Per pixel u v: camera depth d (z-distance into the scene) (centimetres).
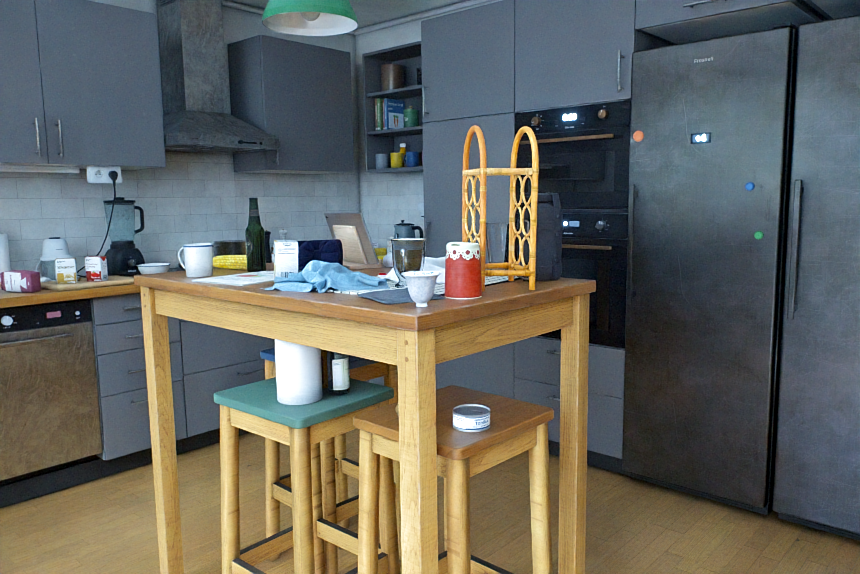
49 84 301.8
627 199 288.8
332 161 424.0
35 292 287.8
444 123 351.9
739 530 258.4
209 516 276.0
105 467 317.0
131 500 291.9
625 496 289.1
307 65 404.4
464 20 336.3
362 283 171.9
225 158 406.9
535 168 157.6
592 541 251.7
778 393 263.6
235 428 183.2
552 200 177.3
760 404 258.2
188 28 357.3
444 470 145.2
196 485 306.5
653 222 278.9
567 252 311.1
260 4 408.9
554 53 304.7
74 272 299.3
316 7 181.1
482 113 334.9
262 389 185.2
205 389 345.2
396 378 233.3
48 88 301.6
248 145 363.4
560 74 303.8
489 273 159.0
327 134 419.5
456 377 365.1
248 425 176.4
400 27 446.1
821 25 231.8
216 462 333.2
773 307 251.6
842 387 239.2
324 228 467.0
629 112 284.1
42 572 235.7
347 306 142.5
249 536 259.1
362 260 220.4
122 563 240.9
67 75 307.0
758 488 262.1
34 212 332.3
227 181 409.1
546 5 304.9
